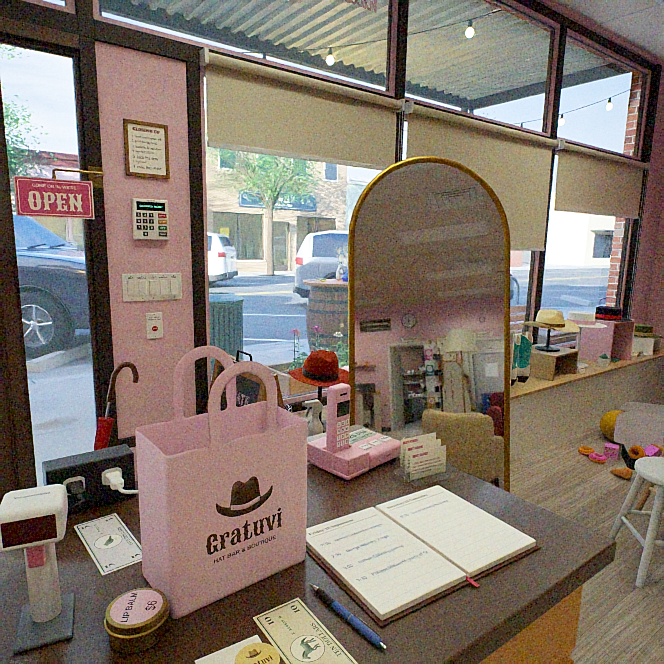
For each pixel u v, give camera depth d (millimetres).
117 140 2033
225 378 611
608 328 4025
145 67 2054
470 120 3152
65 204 1814
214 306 5082
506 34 4800
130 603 593
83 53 1904
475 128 3257
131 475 904
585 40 3908
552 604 697
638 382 4259
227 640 587
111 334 2120
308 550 758
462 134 3193
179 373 692
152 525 645
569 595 778
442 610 642
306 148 2523
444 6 4250
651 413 3266
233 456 634
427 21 4477
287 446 686
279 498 691
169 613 621
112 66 1982
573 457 3328
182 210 2233
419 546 757
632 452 3207
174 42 2092
